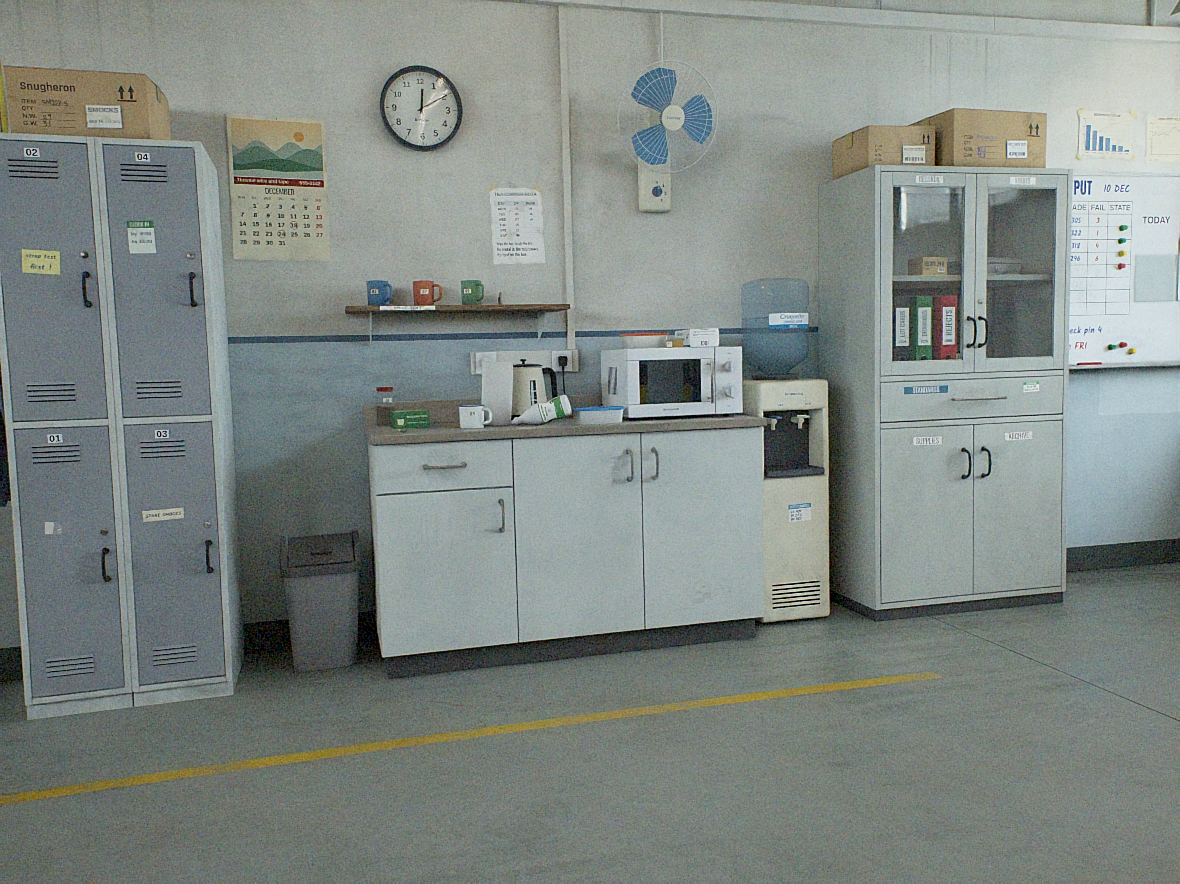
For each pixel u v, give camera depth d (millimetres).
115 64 3340
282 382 3556
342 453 3631
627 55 3819
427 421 3468
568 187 3774
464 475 3228
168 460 3044
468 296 3576
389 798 2372
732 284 4008
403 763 2574
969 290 3795
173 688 3106
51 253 2917
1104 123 4435
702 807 2279
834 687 3066
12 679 3390
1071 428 4513
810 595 3804
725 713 2866
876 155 3759
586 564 3366
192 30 3396
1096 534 4592
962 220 3771
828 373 4048
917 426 3777
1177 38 4459
